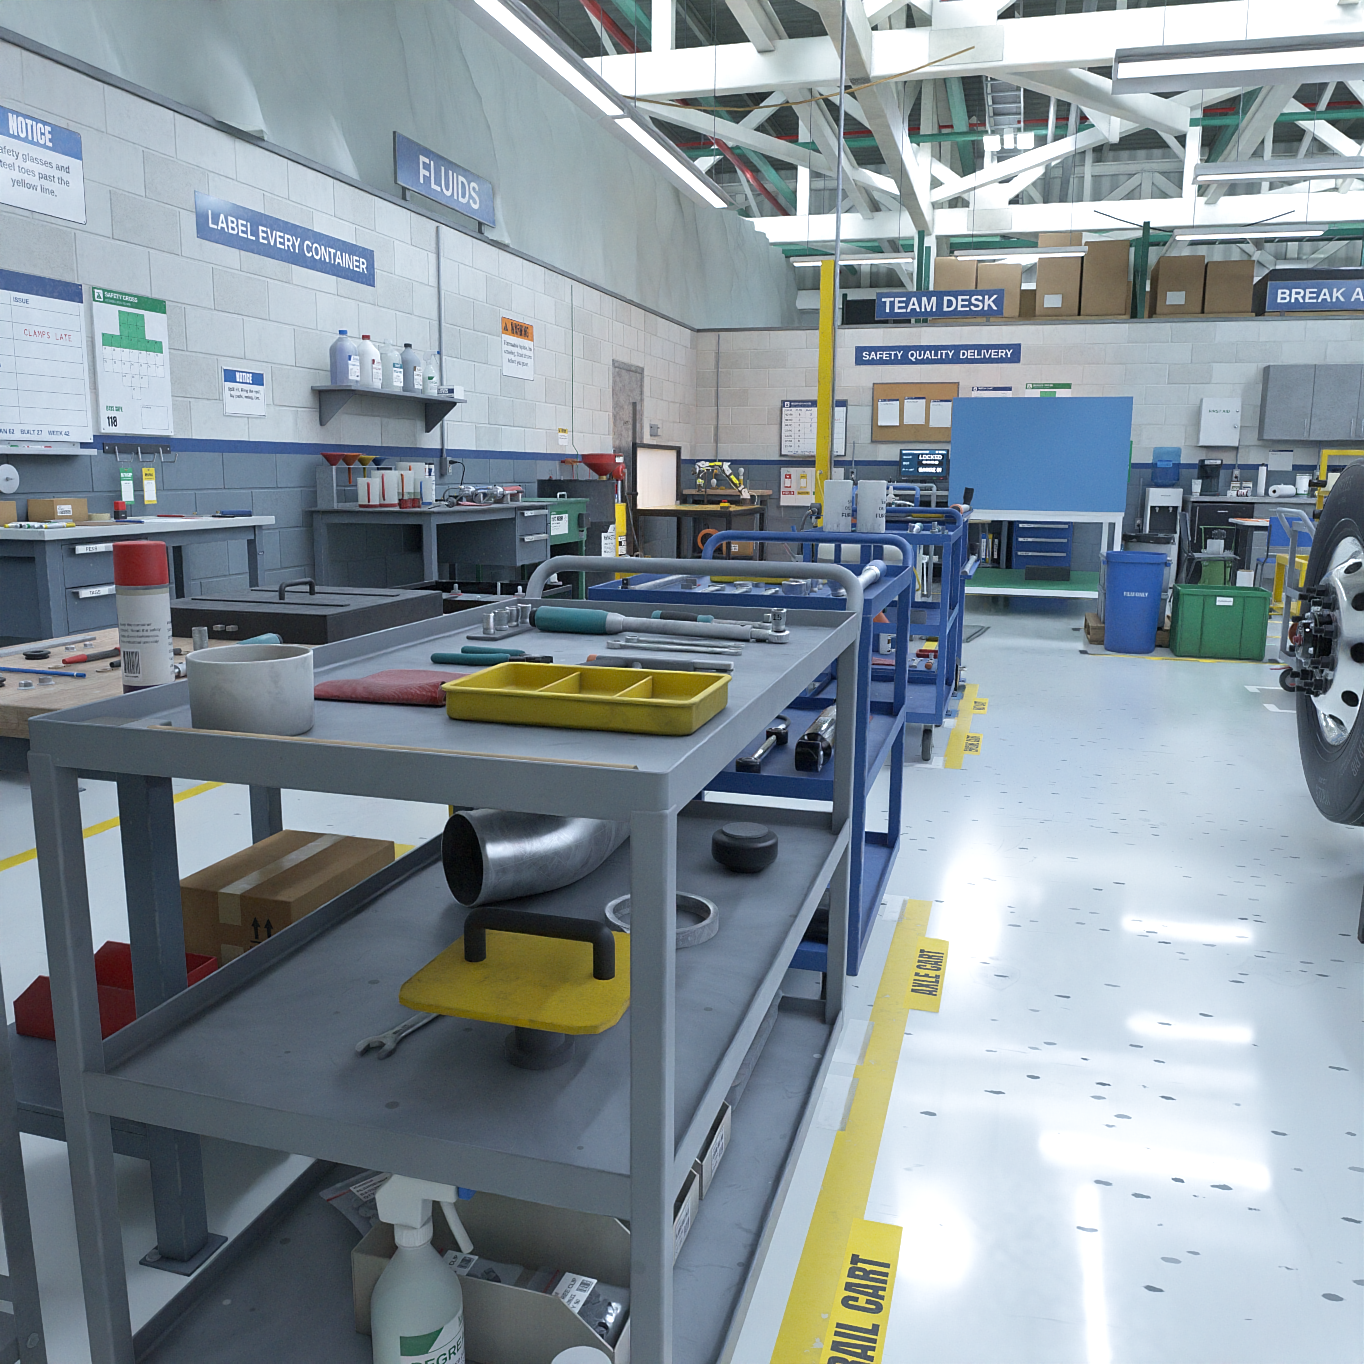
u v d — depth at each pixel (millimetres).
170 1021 1230
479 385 7807
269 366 5629
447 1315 1102
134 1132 1603
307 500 6001
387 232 6579
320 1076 1137
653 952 888
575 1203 949
